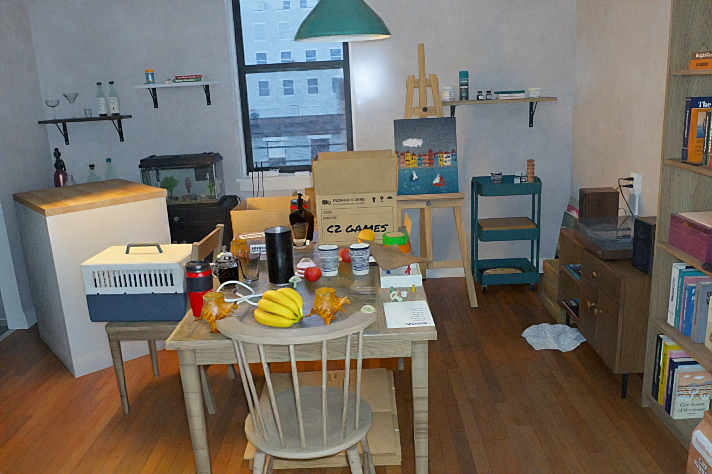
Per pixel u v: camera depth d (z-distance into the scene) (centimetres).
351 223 267.8
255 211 309.1
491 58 415.1
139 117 427.3
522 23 409.1
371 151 290.2
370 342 179.5
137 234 330.3
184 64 417.8
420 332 174.4
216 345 175.8
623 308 258.1
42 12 409.5
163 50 415.5
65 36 413.5
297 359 181.1
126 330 268.9
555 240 447.6
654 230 250.2
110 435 264.4
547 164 433.3
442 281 445.1
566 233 330.8
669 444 237.5
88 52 416.1
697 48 226.9
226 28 411.6
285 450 171.8
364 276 226.2
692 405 239.5
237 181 435.3
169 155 412.4
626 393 277.6
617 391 279.8
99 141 431.8
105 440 260.7
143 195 329.1
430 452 241.9
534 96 407.1
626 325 259.9
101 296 270.0
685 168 221.9
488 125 426.7
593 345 291.1
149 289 268.5
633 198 333.0
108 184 368.9
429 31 411.0
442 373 306.6
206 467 189.8
